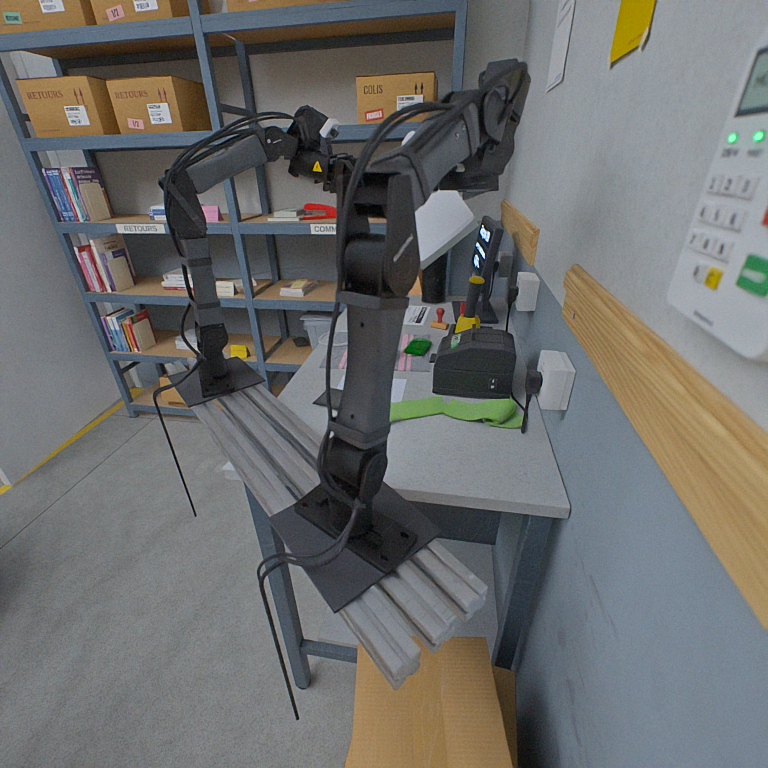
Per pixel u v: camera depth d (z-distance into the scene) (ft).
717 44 1.209
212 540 5.643
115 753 3.615
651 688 1.321
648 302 1.522
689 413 1.104
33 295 7.014
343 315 5.065
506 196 6.181
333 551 1.821
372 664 2.315
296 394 3.364
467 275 6.979
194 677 4.137
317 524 1.925
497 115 1.688
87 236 7.918
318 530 1.927
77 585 5.082
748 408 0.987
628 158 1.793
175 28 4.920
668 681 1.232
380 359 1.558
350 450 1.715
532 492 2.319
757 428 0.929
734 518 0.950
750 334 0.867
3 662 4.306
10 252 6.599
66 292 7.688
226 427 2.738
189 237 2.729
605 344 1.798
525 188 4.485
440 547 1.850
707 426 1.026
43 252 7.192
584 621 1.927
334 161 2.851
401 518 1.980
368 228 1.574
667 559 1.281
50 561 5.402
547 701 2.414
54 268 7.420
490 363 3.044
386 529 1.882
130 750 3.631
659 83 1.554
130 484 6.678
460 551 4.432
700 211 1.059
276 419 2.813
